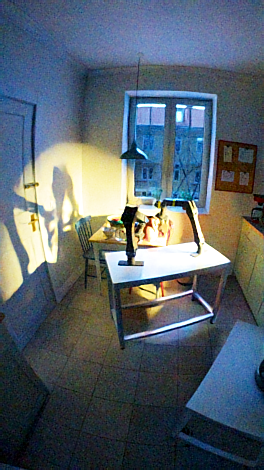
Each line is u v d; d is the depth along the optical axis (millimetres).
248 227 2173
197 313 1912
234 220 2399
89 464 463
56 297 1830
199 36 1149
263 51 1167
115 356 1347
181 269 1405
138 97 2254
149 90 1988
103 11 813
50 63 1228
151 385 1108
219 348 1450
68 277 2162
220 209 2371
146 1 737
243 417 422
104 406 898
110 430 727
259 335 822
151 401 976
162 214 1789
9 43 701
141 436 709
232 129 2057
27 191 1371
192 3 735
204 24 967
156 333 1500
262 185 2229
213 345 1488
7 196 1143
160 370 1245
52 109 1490
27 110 1166
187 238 2523
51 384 973
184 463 520
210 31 1051
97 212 2509
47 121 1464
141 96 2218
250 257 2034
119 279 1243
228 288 2340
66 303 1903
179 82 1928
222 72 1795
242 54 1318
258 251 1842
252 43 1092
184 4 755
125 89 1996
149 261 1501
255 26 851
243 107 1954
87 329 1598
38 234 1570
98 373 1163
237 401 494
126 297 2127
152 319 1815
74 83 1738
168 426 787
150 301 1894
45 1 562
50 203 1731
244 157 2134
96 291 2180
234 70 1696
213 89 1921
